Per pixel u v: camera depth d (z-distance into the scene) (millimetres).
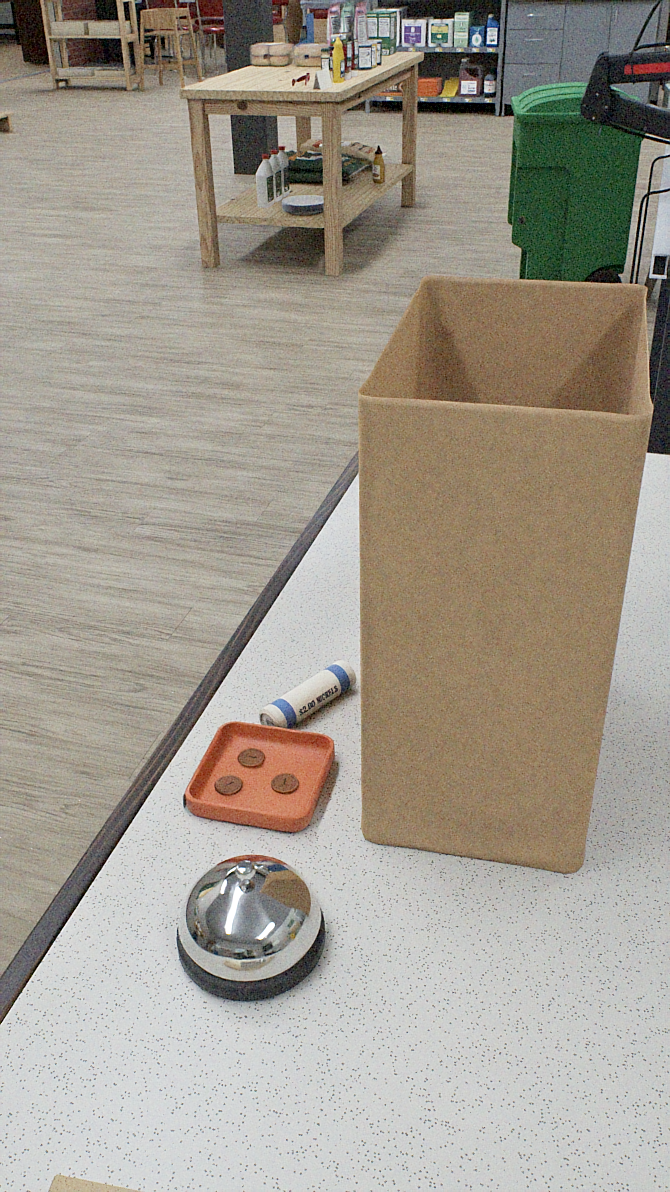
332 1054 541
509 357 686
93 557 2800
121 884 641
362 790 646
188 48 14362
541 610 543
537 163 4195
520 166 4210
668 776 710
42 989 578
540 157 4182
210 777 715
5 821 1976
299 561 961
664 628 857
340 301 4644
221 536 2880
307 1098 521
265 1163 494
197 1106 519
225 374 3920
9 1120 515
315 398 3702
